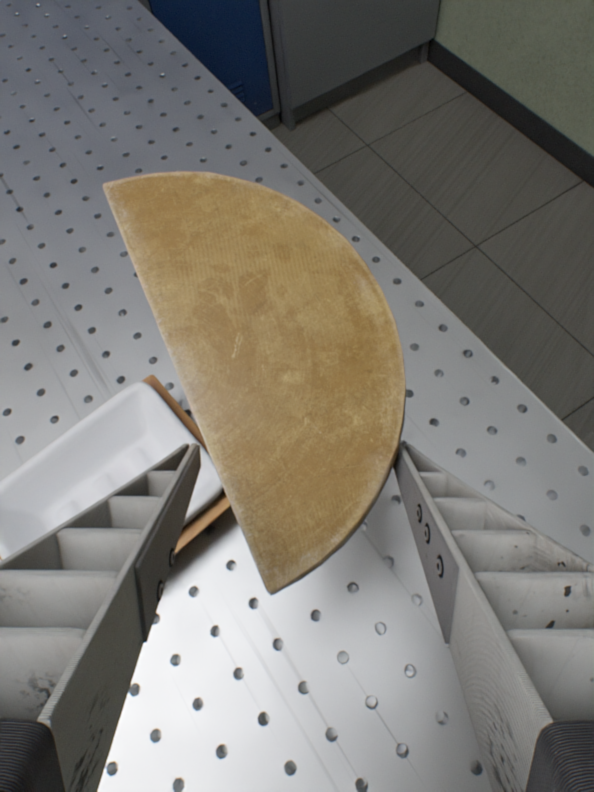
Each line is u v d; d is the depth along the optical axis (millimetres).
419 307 384
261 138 461
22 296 406
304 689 288
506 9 1309
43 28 559
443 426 335
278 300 161
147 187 171
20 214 443
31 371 376
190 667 286
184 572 308
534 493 312
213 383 153
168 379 364
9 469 344
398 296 379
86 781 80
